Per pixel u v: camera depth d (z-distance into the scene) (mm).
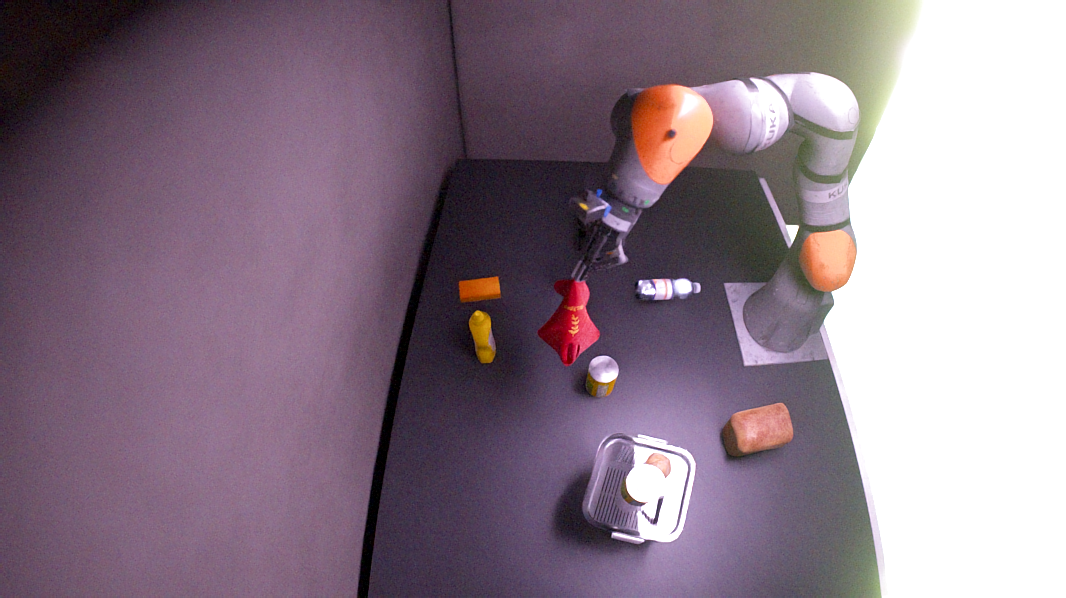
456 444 1026
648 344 1255
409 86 1360
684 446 1037
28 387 164
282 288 674
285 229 687
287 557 542
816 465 972
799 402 1111
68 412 209
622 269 1449
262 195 613
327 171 844
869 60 1893
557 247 1506
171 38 365
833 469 957
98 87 265
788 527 859
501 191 1694
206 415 437
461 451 1014
